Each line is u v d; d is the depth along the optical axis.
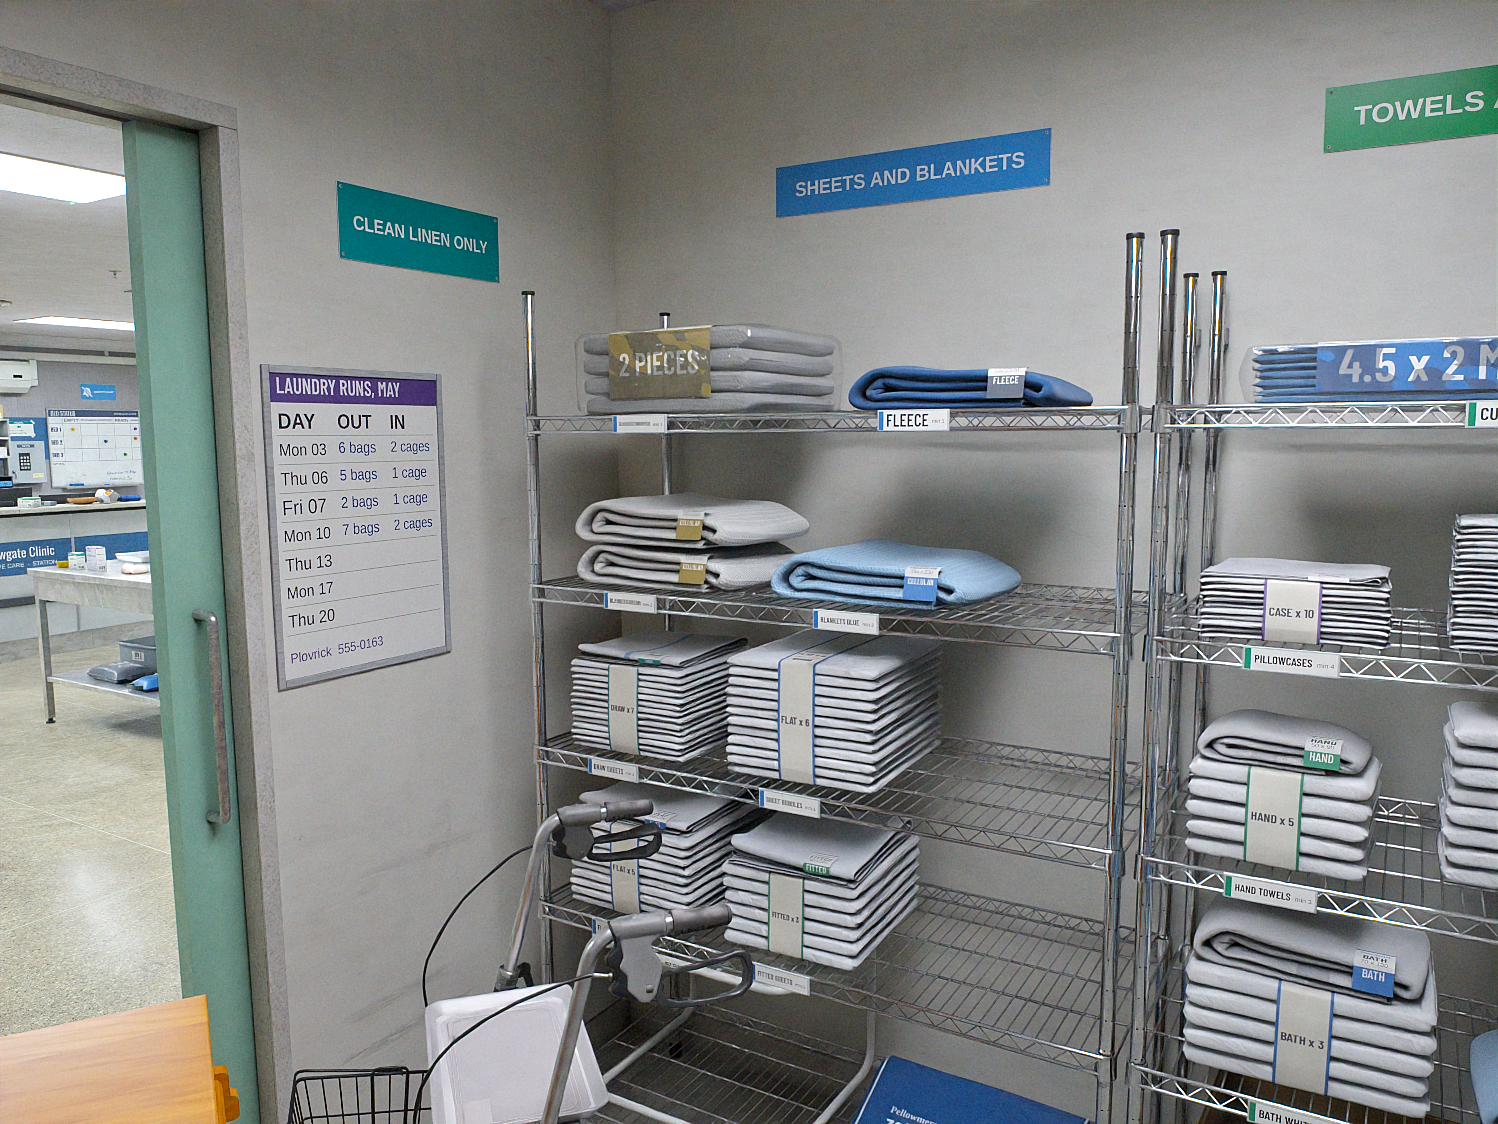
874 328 2.383
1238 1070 1.671
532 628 2.273
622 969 1.441
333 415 2.036
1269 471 2.009
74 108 1.709
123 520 8.513
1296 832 1.585
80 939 3.477
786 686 2.019
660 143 2.617
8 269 6.500
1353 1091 1.592
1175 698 2.079
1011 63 2.173
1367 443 1.923
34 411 10.622
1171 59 2.021
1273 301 1.976
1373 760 1.656
